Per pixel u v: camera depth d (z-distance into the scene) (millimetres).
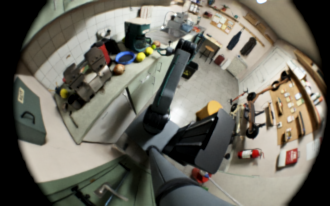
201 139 244
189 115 1606
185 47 363
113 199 176
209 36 2122
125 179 434
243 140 1298
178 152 320
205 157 195
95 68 386
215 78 2343
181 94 1777
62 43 240
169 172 90
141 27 543
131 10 614
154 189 67
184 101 1719
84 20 293
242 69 2288
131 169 687
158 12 962
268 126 861
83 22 299
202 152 200
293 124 351
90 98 470
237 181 581
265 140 791
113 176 362
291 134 334
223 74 2597
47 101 220
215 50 2542
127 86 652
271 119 780
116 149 927
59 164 91
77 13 186
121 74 610
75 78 281
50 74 248
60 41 211
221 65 2814
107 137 749
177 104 1652
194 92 1885
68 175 95
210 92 2016
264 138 833
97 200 106
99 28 489
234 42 1886
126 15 625
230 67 2611
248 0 511
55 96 349
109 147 801
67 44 292
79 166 198
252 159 827
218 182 823
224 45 2224
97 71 418
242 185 474
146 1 636
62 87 408
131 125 572
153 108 409
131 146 1142
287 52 540
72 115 372
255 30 1211
